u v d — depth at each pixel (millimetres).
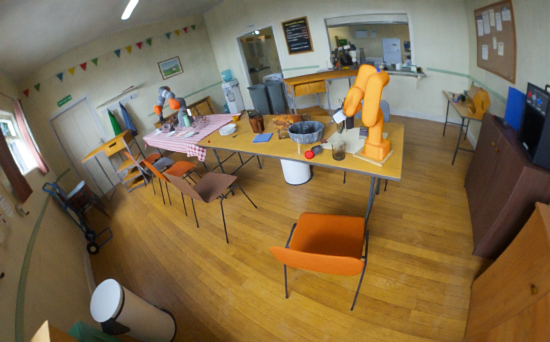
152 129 3938
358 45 5556
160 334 881
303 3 2703
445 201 1337
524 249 261
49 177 1873
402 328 731
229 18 3724
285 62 3809
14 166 715
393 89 2830
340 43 7526
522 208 429
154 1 2166
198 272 1462
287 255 710
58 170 2298
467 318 526
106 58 2567
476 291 561
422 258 1047
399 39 4111
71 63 1994
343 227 1025
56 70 1770
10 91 850
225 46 4362
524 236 288
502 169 621
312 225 1097
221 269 1454
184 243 1769
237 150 1505
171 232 1937
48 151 2055
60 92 2004
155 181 3065
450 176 1540
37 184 1315
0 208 425
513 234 513
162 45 3502
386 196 1646
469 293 648
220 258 1549
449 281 807
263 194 2129
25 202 865
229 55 4491
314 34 3048
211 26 4134
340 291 1092
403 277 1003
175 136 2353
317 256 605
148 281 1431
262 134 1620
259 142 1522
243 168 2684
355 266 611
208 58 4627
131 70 3139
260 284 1283
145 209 2426
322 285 1166
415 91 2573
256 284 1289
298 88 2151
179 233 1901
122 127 3341
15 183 697
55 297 624
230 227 1831
